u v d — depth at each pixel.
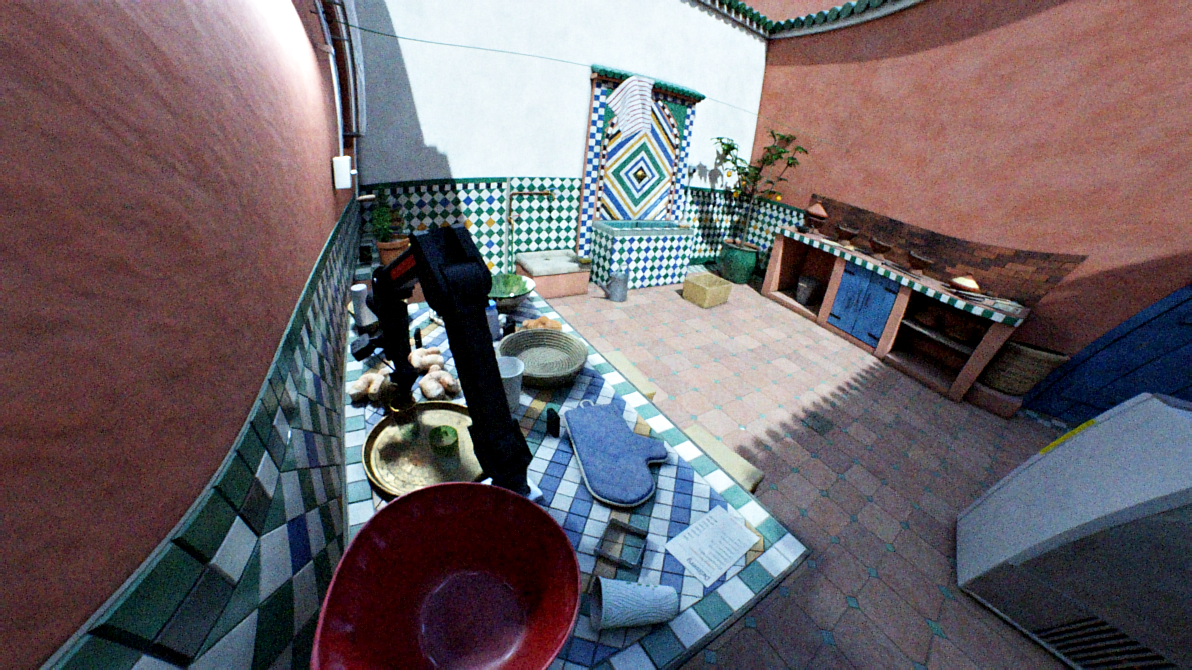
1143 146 1.986
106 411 0.230
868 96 2.958
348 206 1.690
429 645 0.370
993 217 2.387
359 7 1.888
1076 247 2.140
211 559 0.277
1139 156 1.993
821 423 2.067
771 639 0.968
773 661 0.912
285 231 0.605
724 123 3.949
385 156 2.412
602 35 2.790
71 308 0.227
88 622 0.216
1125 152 2.015
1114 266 2.067
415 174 2.608
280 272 0.559
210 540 0.276
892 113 2.820
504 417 0.564
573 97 2.973
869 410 2.216
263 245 0.487
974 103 2.382
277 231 0.558
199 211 0.343
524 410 0.842
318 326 0.808
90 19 0.310
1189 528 0.830
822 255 3.856
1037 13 2.186
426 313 1.205
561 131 3.079
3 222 0.216
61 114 0.260
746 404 2.195
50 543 0.205
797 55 3.449
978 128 2.382
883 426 2.062
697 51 3.318
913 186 2.819
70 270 0.231
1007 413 2.223
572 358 1.041
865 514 1.439
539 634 0.388
